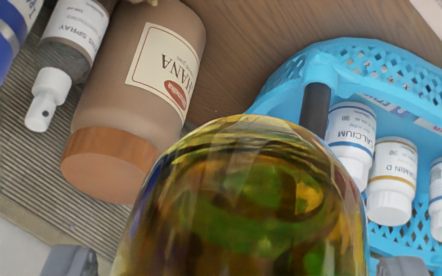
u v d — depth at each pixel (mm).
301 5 526
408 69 556
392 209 600
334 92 470
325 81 462
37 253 538
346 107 599
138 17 528
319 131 443
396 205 596
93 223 583
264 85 597
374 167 623
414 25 521
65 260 180
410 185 610
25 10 402
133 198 510
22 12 399
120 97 485
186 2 548
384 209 602
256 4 535
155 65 505
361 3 513
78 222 569
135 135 477
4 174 520
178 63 519
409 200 608
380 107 604
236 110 658
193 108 669
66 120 580
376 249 685
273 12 538
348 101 603
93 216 584
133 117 480
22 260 526
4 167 521
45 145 557
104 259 585
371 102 601
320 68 466
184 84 521
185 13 542
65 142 574
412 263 182
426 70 552
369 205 610
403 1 503
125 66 501
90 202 584
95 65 521
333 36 548
